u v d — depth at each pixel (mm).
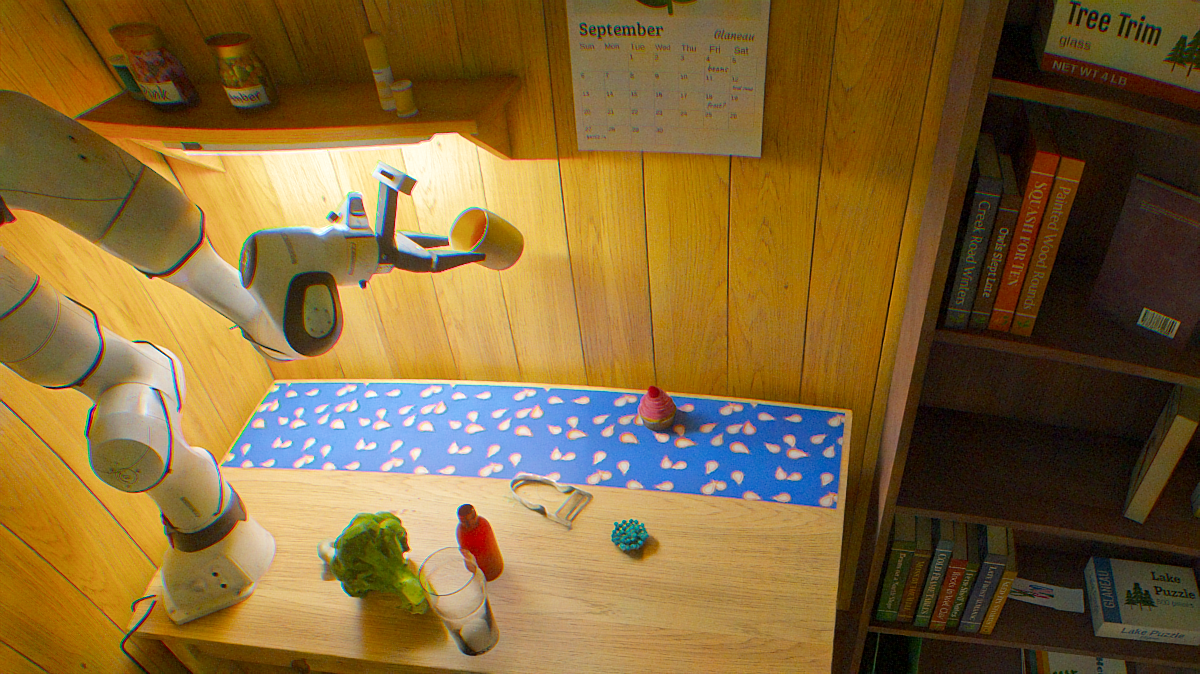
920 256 1109
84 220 644
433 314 1312
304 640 1096
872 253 1217
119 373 822
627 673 1135
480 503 1263
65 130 610
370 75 924
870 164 1084
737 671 1157
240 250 1153
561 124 1020
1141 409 1409
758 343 1380
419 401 1373
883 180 1106
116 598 1061
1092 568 1687
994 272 951
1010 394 1408
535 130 1025
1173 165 1007
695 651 1166
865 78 967
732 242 1207
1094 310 1074
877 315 1320
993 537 1439
